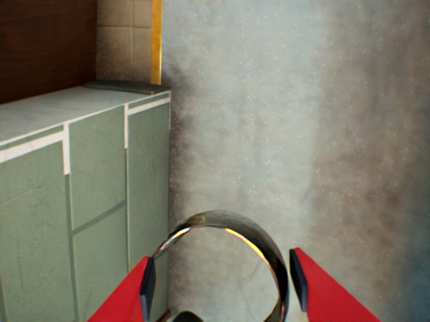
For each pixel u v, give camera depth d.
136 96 1.340
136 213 1.382
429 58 1.150
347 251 1.361
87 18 1.445
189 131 1.459
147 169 1.399
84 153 1.132
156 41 1.425
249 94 1.358
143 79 1.475
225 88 1.381
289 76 1.302
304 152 1.339
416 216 1.260
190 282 1.598
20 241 0.983
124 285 0.182
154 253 0.192
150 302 0.190
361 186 1.300
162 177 1.485
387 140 1.243
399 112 1.213
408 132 1.216
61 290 1.128
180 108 1.452
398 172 1.252
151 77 1.461
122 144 1.266
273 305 1.499
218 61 1.369
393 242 1.302
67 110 1.157
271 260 0.186
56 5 1.316
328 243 1.378
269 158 1.383
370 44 1.198
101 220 1.237
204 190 1.490
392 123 1.227
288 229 1.415
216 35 1.351
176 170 1.510
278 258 0.196
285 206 1.401
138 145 1.336
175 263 1.601
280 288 0.183
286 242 1.428
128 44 1.466
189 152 1.477
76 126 1.091
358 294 1.380
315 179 1.346
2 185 0.917
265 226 1.441
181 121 1.461
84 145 1.127
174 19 1.387
